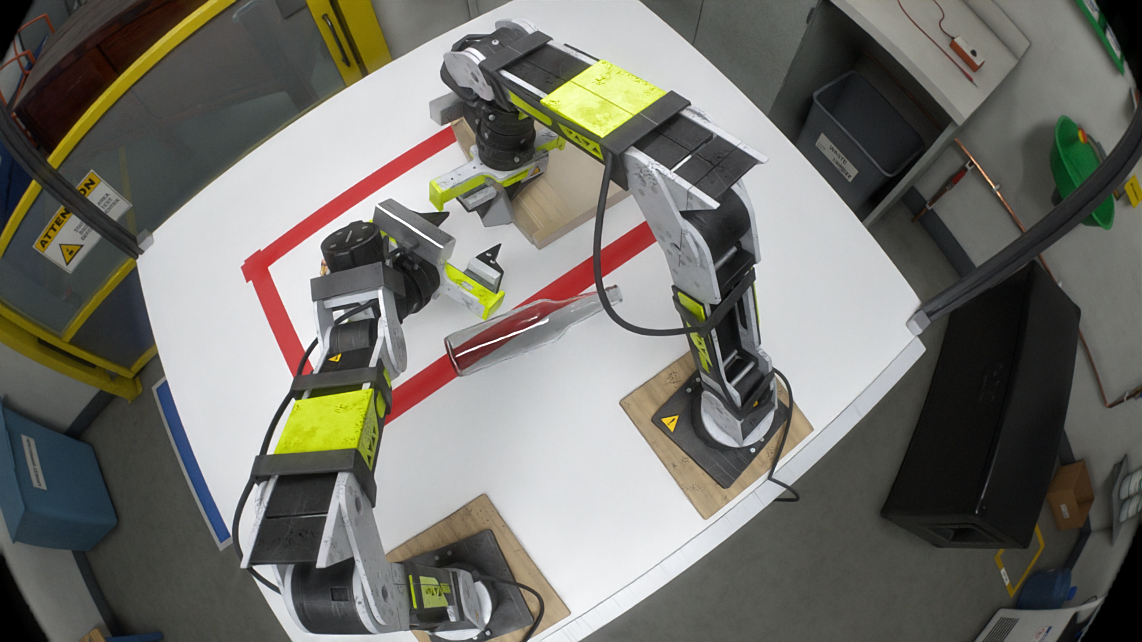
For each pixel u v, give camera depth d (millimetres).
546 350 787
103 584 1337
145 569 1388
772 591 1400
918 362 1600
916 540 1415
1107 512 1072
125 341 1389
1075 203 387
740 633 1363
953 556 1382
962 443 1186
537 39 462
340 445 348
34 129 1273
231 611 1369
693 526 707
